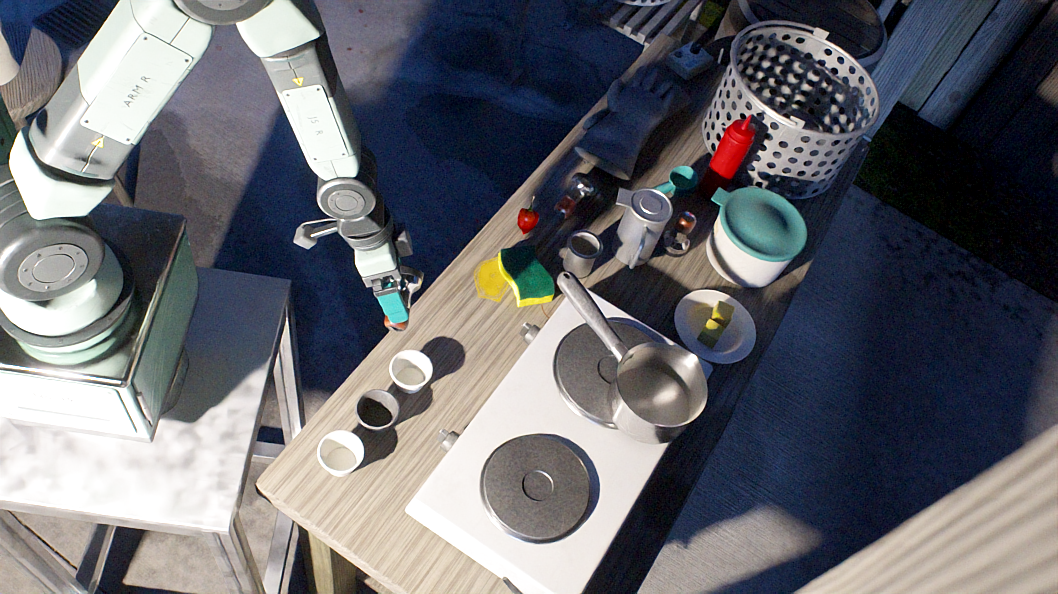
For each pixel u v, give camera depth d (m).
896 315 2.606
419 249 2.428
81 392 0.979
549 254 1.501
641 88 1.710
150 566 1.818
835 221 2.790
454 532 1.128
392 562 1.153
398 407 1.242
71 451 1.133
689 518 2.108
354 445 1.216
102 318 0.959
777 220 1.500
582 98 2.907
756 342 1.472
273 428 2.050
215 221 2.360
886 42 2.576
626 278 1.501
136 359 0.979
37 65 1.835
